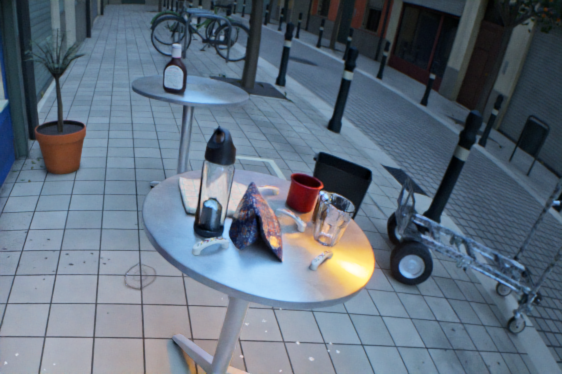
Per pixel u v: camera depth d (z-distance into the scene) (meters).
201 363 1.491
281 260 0.832
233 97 1.687
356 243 0.906
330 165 2.116
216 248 0.866
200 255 0.849
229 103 1.622
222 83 1.874
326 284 0.799
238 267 0.825
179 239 0.885
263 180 1.093
